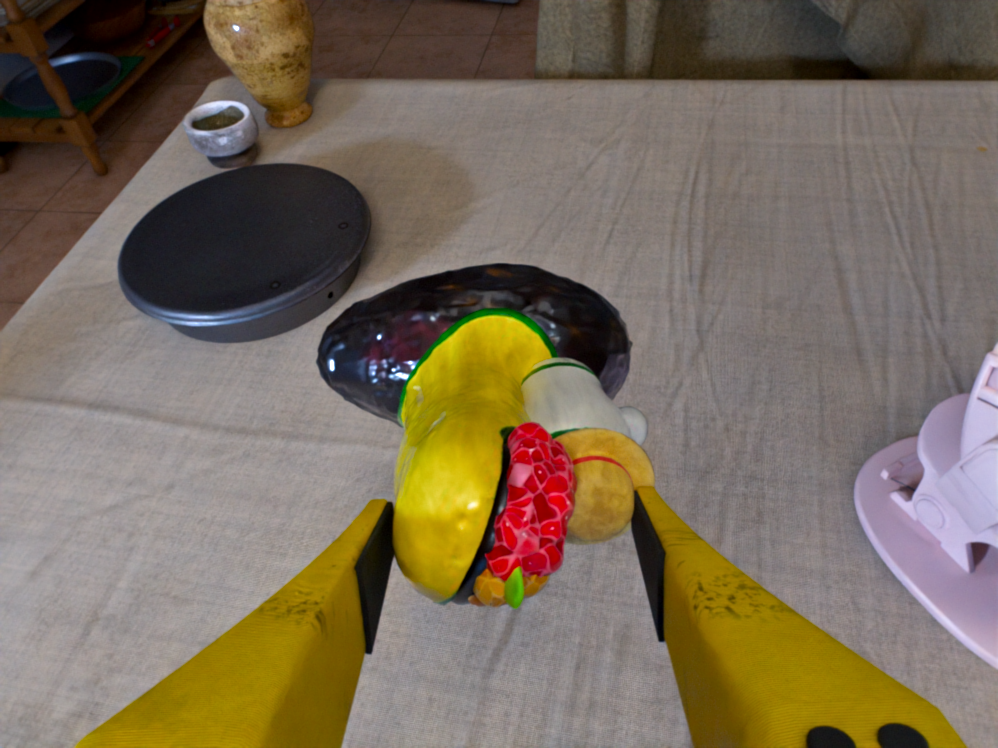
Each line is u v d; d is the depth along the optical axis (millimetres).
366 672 347
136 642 365
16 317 537
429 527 126
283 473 427
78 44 2393
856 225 537
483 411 149
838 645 88
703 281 509
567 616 357
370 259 553
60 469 441
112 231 598
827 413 426
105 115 2373
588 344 207
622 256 534
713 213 559
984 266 498
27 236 1951
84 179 2121
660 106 668
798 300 490
